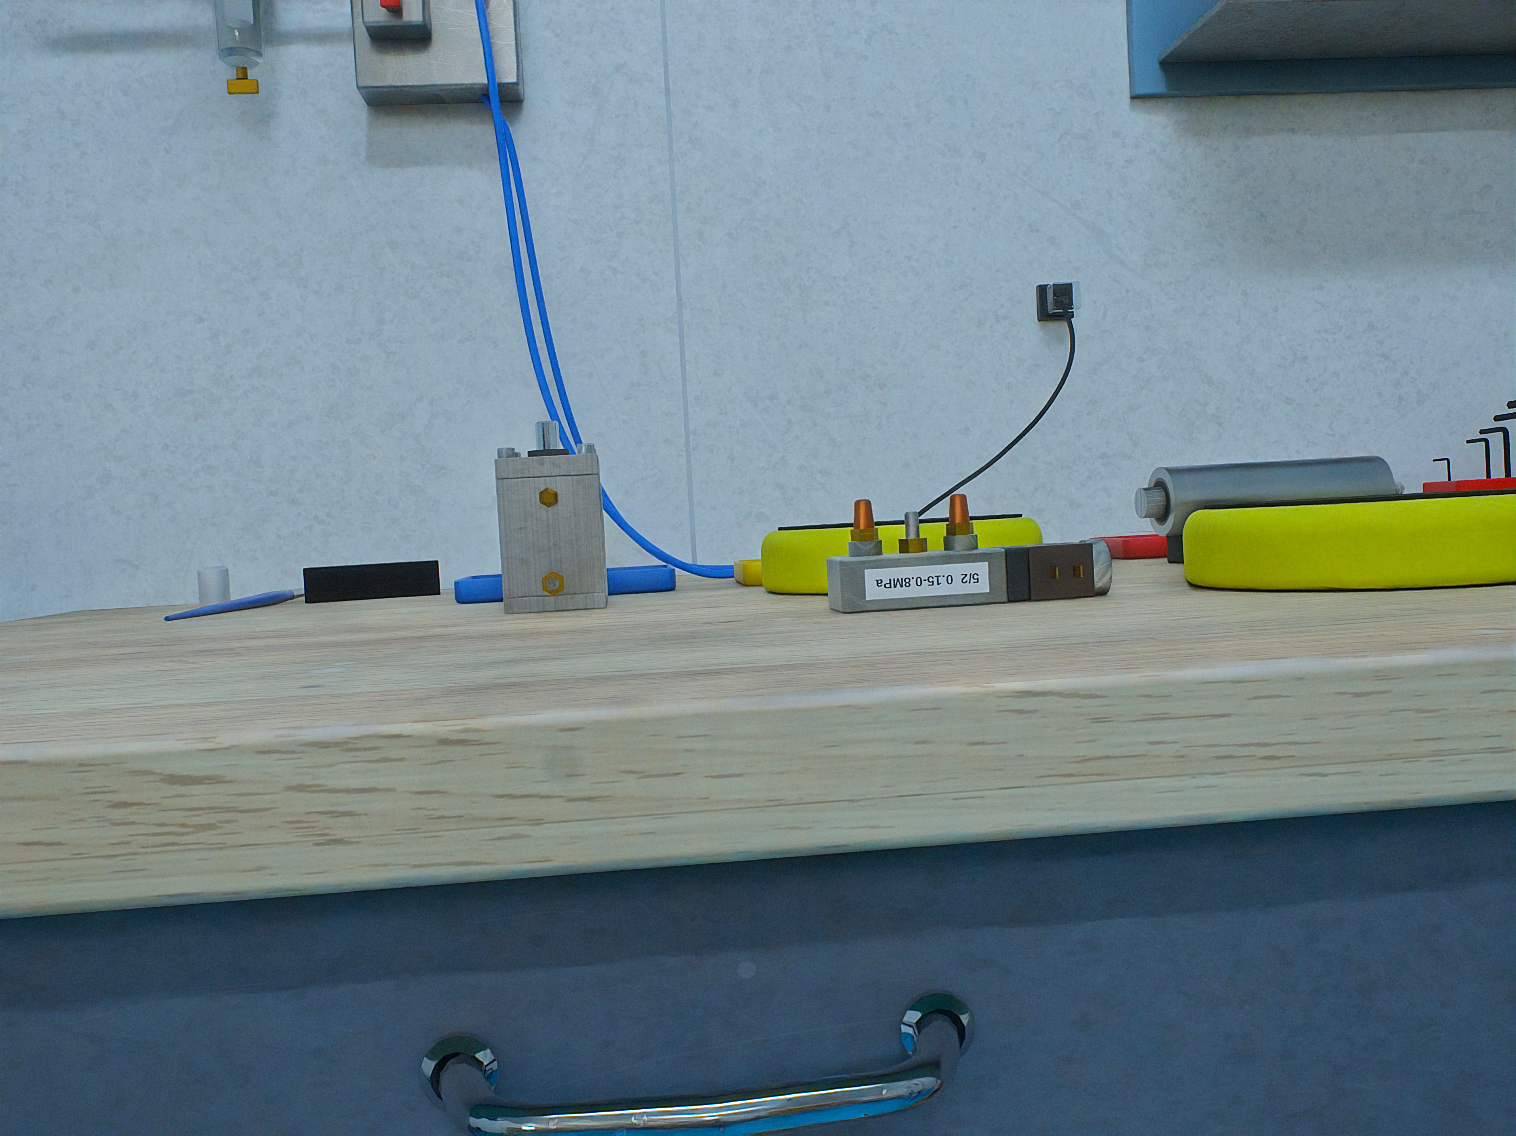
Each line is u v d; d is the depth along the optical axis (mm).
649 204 1018
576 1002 347
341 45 992
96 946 335
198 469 995
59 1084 335
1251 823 362
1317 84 1050
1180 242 1057
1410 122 1071
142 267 985
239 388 995
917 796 295
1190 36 982
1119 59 1047
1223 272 1061
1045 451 1054
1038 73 1041
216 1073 339
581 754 288
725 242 1024
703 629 481
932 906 354
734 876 349
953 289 1042
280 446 1000
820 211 1030
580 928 346
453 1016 344
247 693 352
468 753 286
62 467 986
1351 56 1048
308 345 999
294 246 995
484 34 890
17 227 976
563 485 639
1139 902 360
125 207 983
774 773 292
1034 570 530
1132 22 1035
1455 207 1077
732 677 327
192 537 996
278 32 988
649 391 1023
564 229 1012
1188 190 1056
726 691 301
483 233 1007
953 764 296
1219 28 968
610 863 290
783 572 665
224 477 997
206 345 992
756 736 292
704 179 1021
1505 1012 371
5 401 980
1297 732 303
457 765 286
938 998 352
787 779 293
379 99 980
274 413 998
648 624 521
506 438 1015
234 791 282
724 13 1017
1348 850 365
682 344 1023
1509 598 425
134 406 989
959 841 298
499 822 287
